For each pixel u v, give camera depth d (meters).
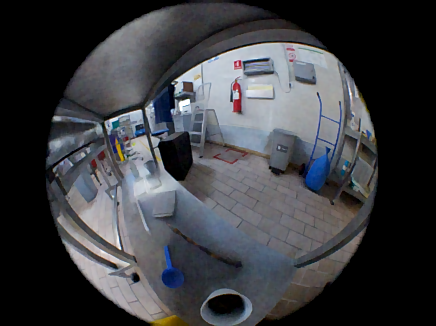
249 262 0.216
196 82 1.766
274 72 0.762
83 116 0.119
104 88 0.116
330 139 0.609
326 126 0.599
